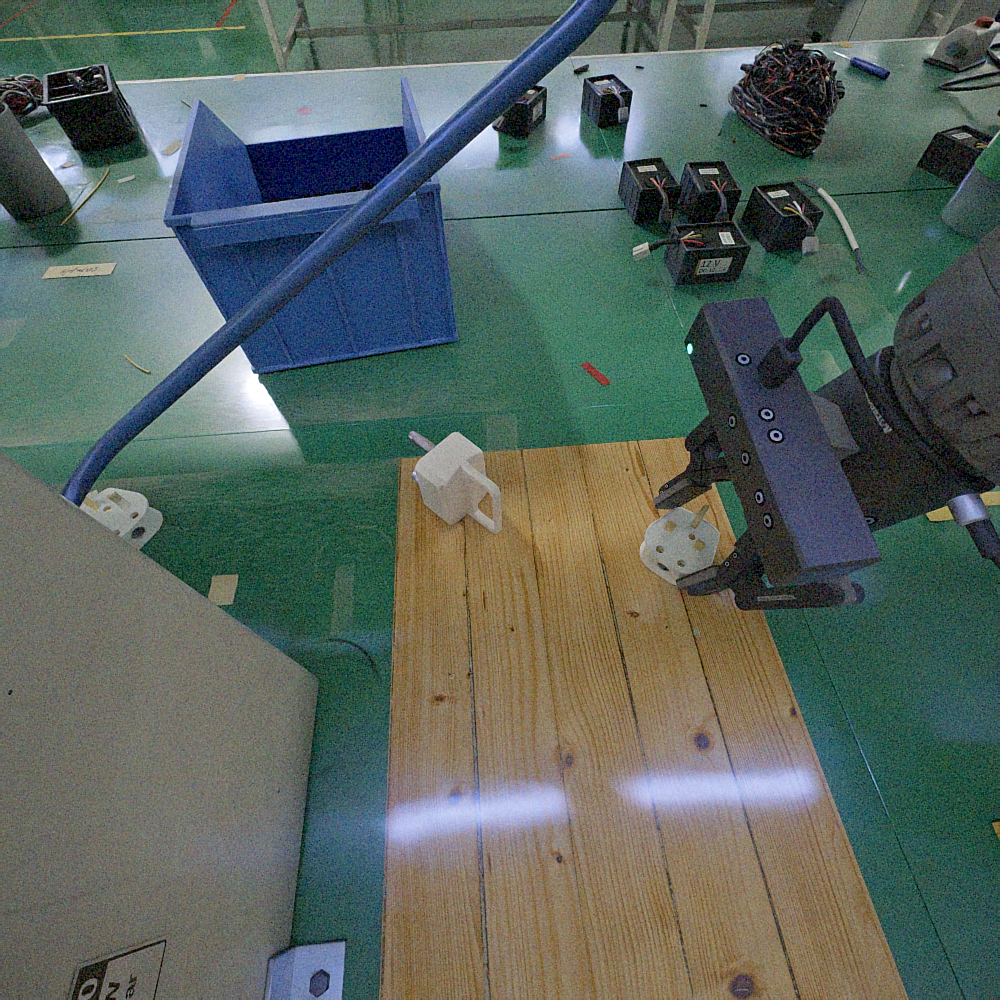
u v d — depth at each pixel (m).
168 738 0.175
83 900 0.136
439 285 0.447
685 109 0.780
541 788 0.290
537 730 0.307
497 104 0.139
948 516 0.383
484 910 0.261
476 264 0.573
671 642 0.334
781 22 3.332
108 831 0.146
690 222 0.602
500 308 0.529
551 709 0.313
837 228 0.598
